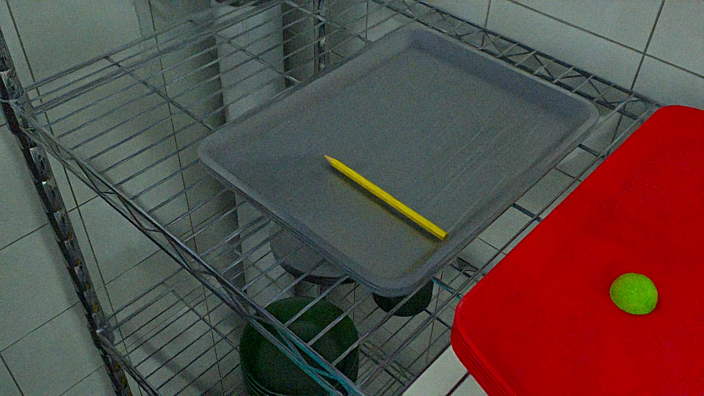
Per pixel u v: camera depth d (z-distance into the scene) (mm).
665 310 505
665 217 576
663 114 658
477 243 1108
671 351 479
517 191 596
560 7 798
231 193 1414
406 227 587
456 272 1185
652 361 473
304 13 1121
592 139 858
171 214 1309
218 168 608
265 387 816
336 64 736
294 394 856
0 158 983
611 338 486
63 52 975
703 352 479
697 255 546
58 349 1258
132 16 1032
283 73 772
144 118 1144
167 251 610
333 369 495
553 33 821
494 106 718
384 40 773
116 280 1284
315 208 601
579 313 501
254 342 888
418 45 795
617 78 793
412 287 523
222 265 1513
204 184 1338
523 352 475
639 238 558
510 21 855
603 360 472
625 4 743
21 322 1161
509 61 854
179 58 1138
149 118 1152
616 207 584
